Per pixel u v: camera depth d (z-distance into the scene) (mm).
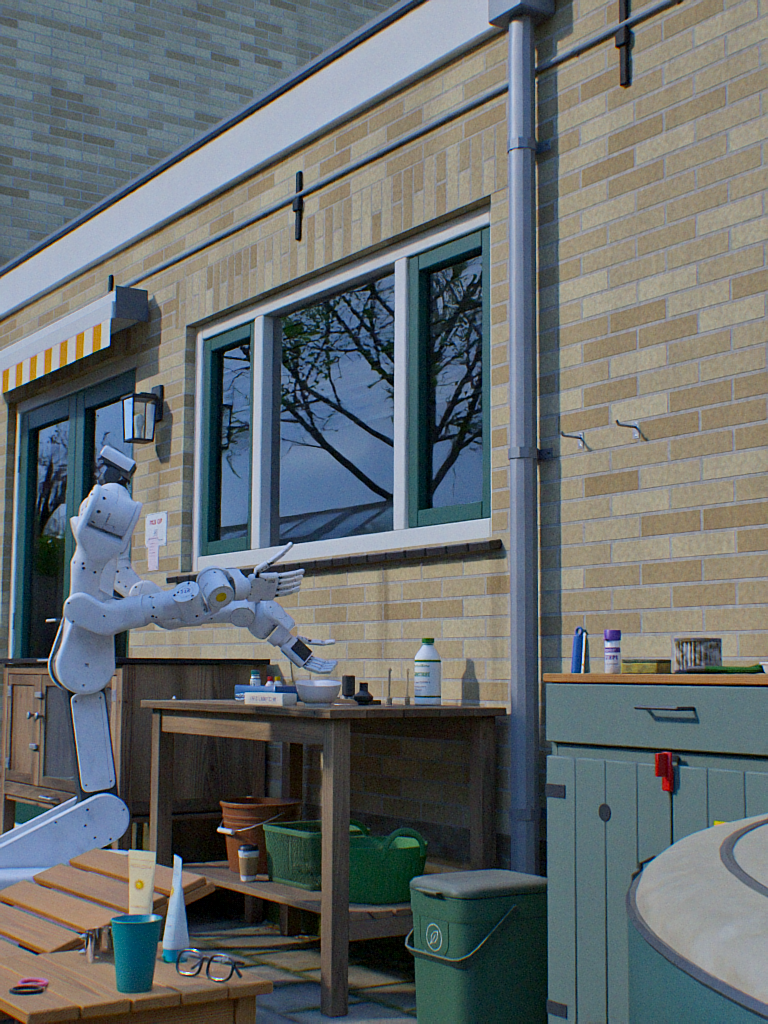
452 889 3450
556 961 3278
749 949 797
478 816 4154
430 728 4409
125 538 3891
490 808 4165
